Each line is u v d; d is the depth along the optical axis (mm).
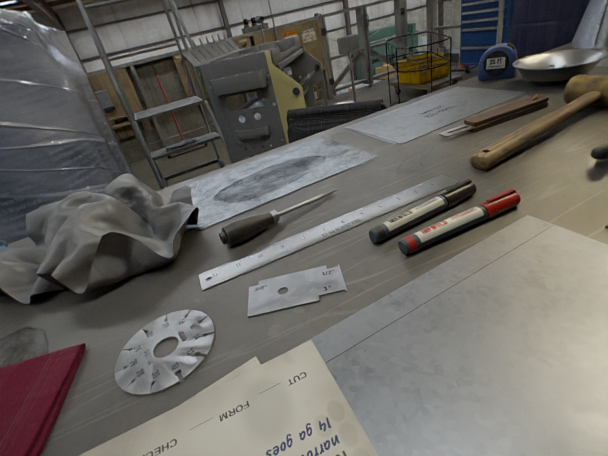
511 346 227
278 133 1688
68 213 408
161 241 415
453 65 5290
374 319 269
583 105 493
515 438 183
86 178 1449
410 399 211
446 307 265
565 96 548
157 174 2342
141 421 237
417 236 324
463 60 4565
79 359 296
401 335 252
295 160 599
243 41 4208
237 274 355
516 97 644
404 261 321
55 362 290
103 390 266
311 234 390
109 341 311
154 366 273
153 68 3880
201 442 214
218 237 430
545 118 473
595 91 511
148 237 439
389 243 349
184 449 212
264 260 366
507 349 226
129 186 441
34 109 1263
